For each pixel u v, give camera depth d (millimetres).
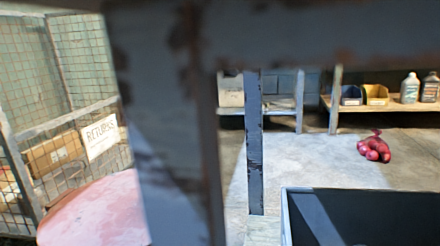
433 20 114
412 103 1952
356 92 2112
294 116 2487
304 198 647
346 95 2223
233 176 1515
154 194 172
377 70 2360
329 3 119
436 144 1723
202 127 154
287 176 1473
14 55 1510
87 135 1207
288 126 2257
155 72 141
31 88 1603
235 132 2209
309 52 129
